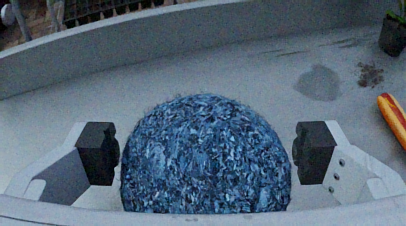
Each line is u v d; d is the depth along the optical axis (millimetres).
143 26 481
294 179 404
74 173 87
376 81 535
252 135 93
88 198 372
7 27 2031
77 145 87
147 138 98
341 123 467
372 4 610
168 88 500
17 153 405
